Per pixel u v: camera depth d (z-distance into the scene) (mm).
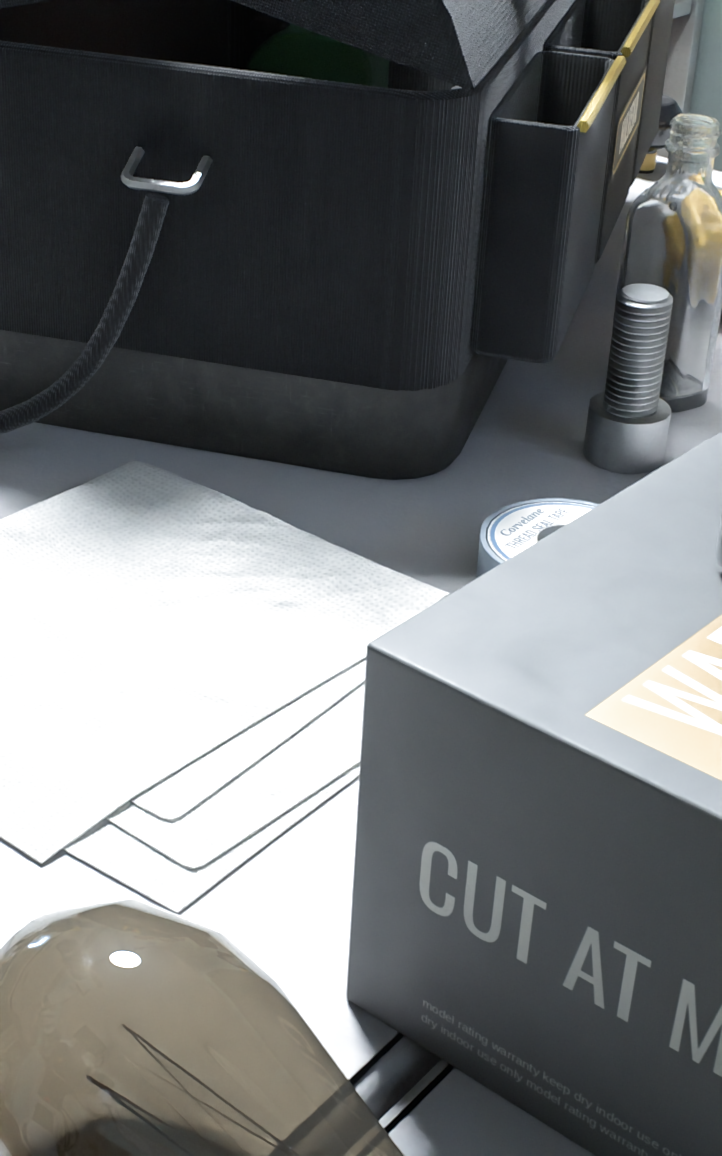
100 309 657
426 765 385
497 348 657
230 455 673
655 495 446
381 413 648
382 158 603
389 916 411
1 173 641
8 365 677
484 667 377
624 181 786
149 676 539
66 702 526
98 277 651
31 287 660
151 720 520
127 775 497
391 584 582
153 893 461
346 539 624
